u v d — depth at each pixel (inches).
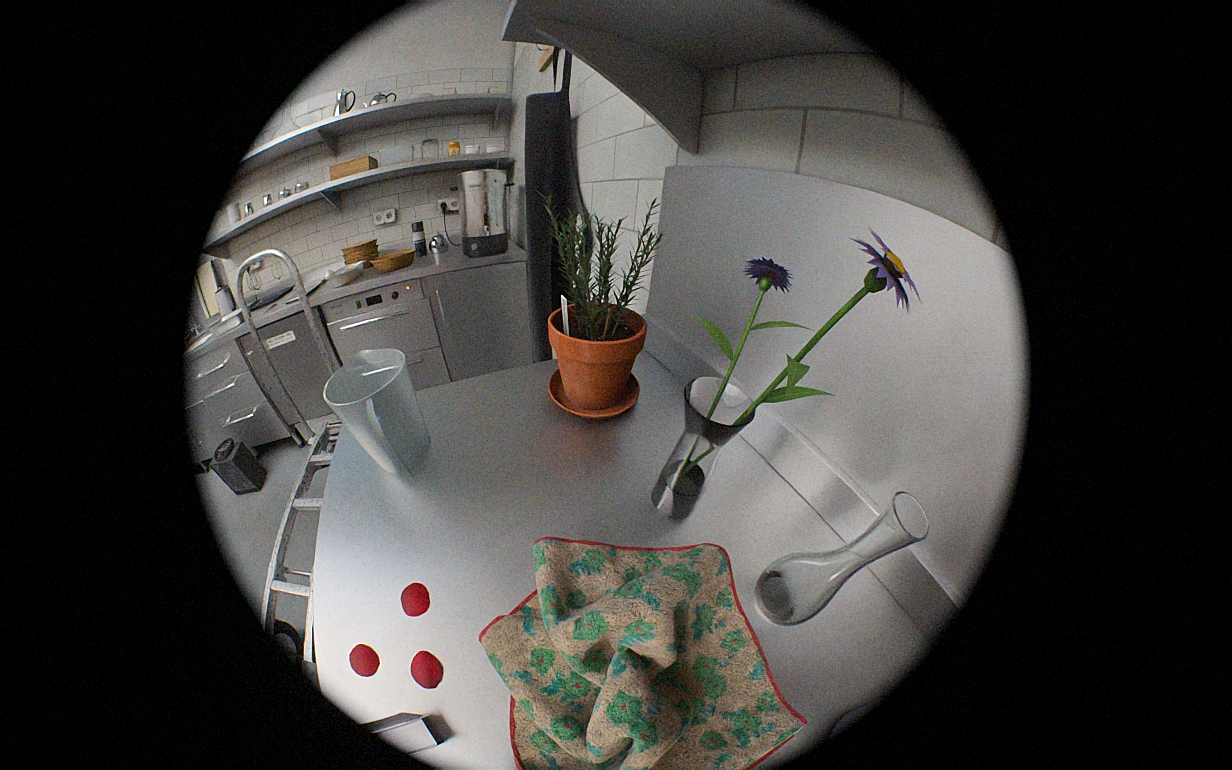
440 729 2.60
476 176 35.71
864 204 5.60
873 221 5.55
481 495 9.64
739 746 2.33
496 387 15.14
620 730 2.55
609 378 12.44
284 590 13.03
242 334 22.25
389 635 4.53
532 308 29.83
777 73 5.66
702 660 5.16
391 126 33.96
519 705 3.57
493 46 31.57
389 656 3.96
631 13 4.45
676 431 13.40
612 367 11.98
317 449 33.97
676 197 13.61
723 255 12.14
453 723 2.91
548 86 24.50
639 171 15.90
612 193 19.55
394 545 7.13
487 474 10.48
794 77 5.22
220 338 18.48
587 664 4.49
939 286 4.15
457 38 26.30
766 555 8.07
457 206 53.13
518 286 51.21
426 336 48.19
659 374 17.39
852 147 5.08
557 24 5.06
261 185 20.59
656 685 4.30
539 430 12.82
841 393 8.34
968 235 2.70
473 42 28.79
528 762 2.33
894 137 3.54
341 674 2.64
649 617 5.04
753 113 7.70
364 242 43.54
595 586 6.81
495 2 22.20
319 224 36.80
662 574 6.45
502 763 2.19
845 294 7.40
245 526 20.35
